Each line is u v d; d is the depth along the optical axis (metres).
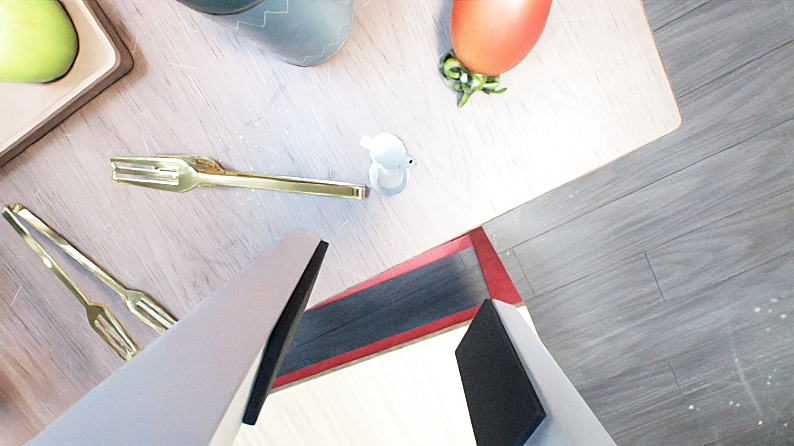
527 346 0.066
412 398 0.483
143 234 0.289
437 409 0.484
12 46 0.210
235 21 0.157
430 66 0.235
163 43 0.248
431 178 0.254
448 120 0.243
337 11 0.201
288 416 0.512
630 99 0.229
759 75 0.847
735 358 1.037
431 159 0.251
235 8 0.145
